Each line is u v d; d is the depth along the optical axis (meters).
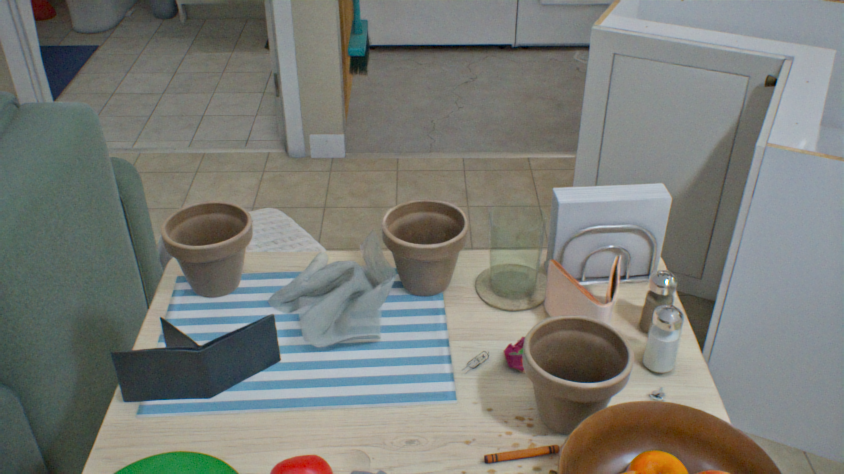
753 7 2.237
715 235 2.147
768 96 1.904
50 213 1.313
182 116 3.184
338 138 2.877
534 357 0.902
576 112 3.198
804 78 1.754
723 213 2.105
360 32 2.846
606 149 2.159
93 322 1.484
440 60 3.617
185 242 1.106
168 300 1.100
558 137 3.032
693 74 1.955
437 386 0.965
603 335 0.910
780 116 1.610
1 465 1.154
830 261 1.573
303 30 2.664
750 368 1.780
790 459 1.812
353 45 2.771
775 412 1.810
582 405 0.856
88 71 3.535
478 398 0.952
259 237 2.255
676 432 0.850
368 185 2.761
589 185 2.237
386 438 0.904
